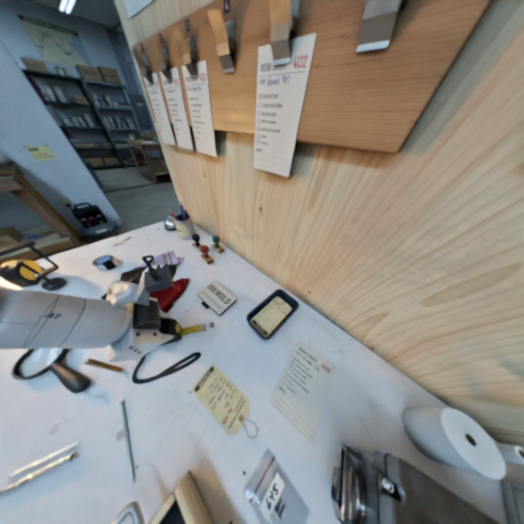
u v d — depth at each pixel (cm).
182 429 26.2
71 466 22.9
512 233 15.9
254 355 35.1
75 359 32.6
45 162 158.7
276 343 37.3
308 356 35.5
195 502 19.6
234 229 53.6
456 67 13.7
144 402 28.4
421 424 25.4
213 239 57.1
